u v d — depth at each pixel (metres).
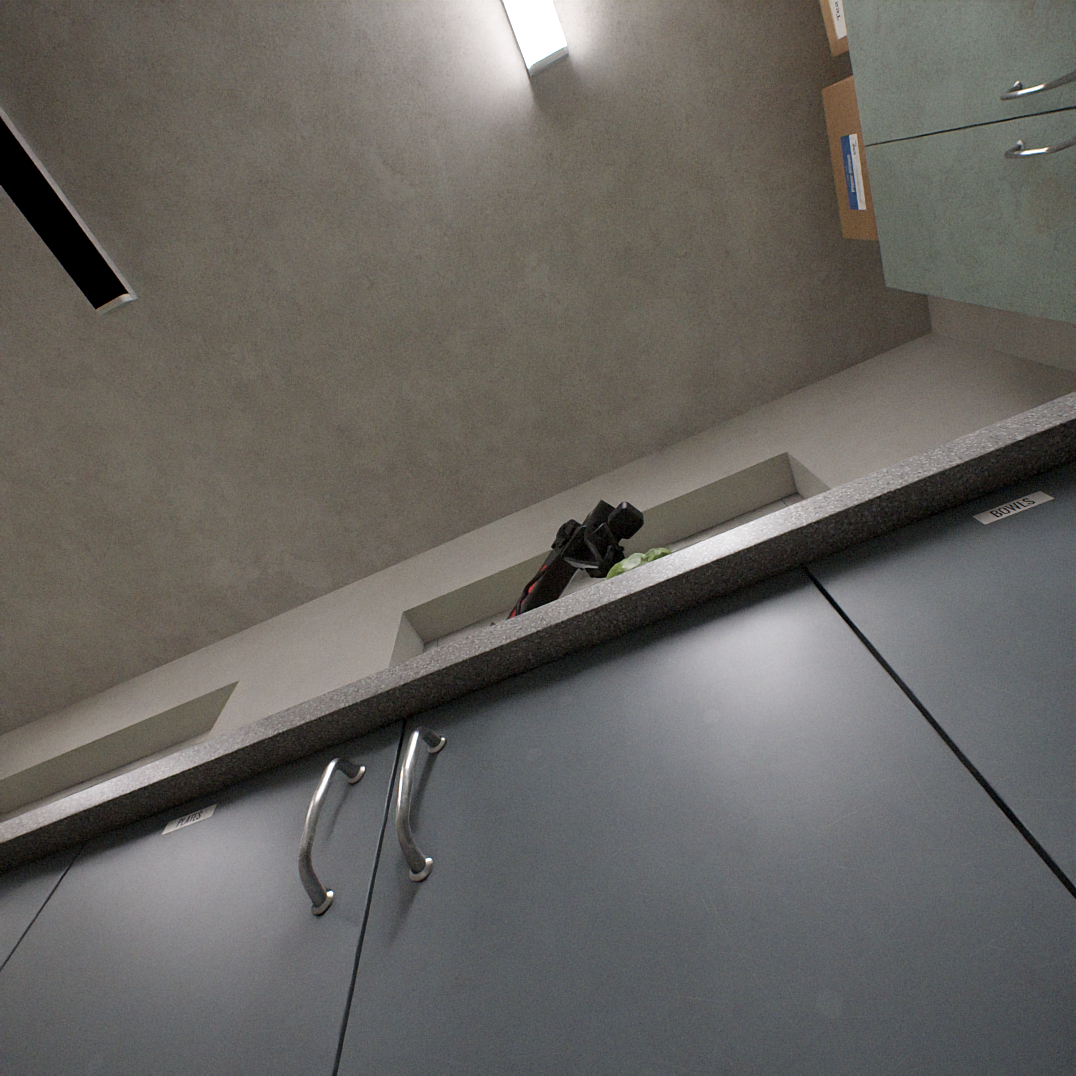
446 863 0.477
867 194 1.636
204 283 1.975
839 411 1.970
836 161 1.723
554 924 0.401
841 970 0.316
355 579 2.529
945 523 0.545
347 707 0.647
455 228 1.930
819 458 1.795
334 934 0.467
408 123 1.795
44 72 1.703
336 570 2.505
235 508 2.355
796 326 2.118
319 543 2.443
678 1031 0.325
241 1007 0.450
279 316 2.032
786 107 1.815
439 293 2.019
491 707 0.606
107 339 2.044
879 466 1.637
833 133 1.686
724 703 0.488
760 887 0.365
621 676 0.563
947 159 1.269
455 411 2.210
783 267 2.026
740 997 0.325
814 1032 0.301
